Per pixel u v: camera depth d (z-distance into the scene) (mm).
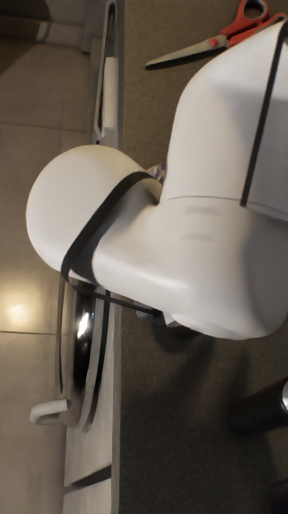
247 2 765
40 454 1372
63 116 1726
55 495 1347
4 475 1340
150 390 561
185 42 730
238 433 556
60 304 1233
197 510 529
